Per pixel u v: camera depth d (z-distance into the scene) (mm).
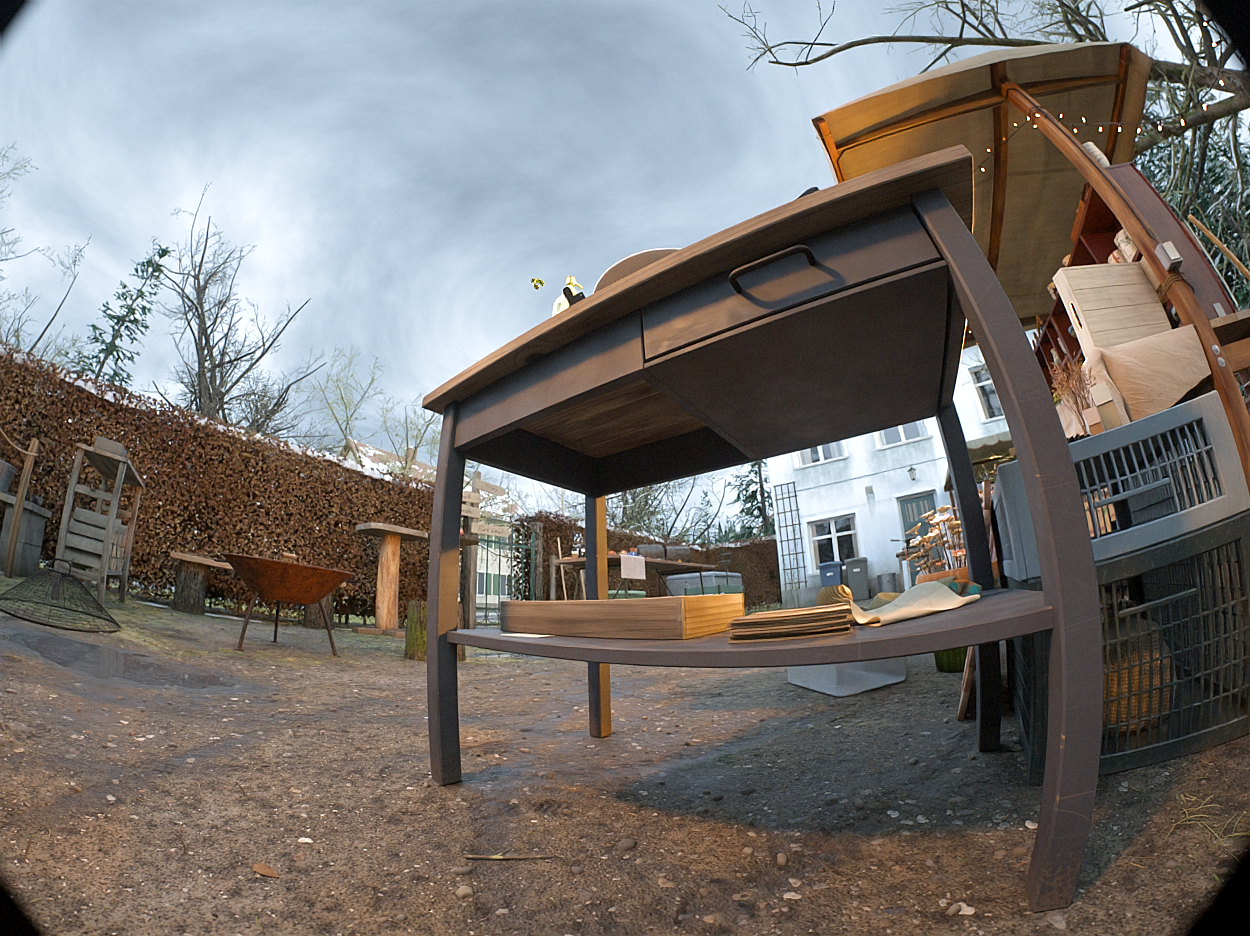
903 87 1055
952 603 396
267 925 142
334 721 796
